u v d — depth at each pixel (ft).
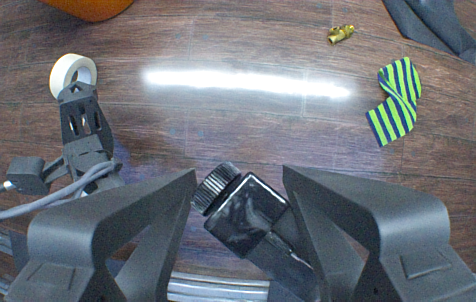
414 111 1.314
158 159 1.329
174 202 0.293
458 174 1.358
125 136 1.316
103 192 0.220
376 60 1.297
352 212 0.177
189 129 1.318
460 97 1.317
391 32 1.282
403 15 1.222
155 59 1.284
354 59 1.296
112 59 1.279
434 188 1.362
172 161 1.331
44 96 1.288
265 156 1.334
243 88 1.304
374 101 1.316
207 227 0.313
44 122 1.301
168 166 1.333
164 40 1.276
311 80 1.304
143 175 1.335
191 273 1.385
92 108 0.827
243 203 0.320
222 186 0.308
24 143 1.309
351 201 0.178
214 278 1.363
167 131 1.317
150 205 0.228
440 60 1.297
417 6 1.175
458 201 1.373
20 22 1.236
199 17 1.268
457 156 1.348
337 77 1.303
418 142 1.337
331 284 0.229
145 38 1.273
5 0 1.211
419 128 1.331
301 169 0.326
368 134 1.330
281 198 0.321
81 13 1.071
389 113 1.311
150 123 1.313
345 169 1.345
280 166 1.339
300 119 1.320
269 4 1.266
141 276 0.235
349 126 1.326
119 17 1.258
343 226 0.193
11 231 1.204
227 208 0.318
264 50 1.288
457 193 1.368
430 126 1.330
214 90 1.303
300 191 0.307
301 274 0.331
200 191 0.308
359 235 0.167
